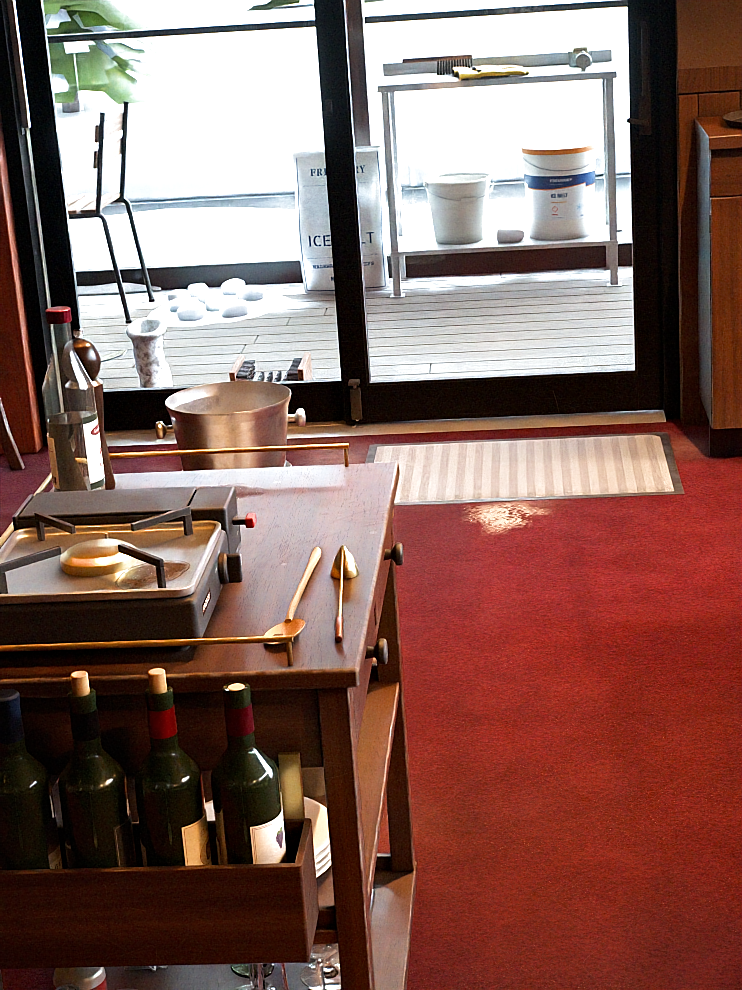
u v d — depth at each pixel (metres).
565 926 3.042
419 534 4.914
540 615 4.321
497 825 3.379
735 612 4.262
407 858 2.946
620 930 3.020
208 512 2.327
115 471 5.643
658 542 4.735
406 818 2.924
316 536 2.492
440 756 3.660
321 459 5.620
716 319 5.190
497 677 4.003
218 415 3.019
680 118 5.417
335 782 2.122
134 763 2.143
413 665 4.094
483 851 3.293
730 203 5.088
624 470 5.300
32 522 2.348
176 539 2.290
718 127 5.179
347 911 2.173
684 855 3.235
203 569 2.177
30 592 2.146
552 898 3.127
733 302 5.172
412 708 3.881
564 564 4.629
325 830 2.319
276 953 2.066
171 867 2.046
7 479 5.638
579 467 5.352
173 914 2.060
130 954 2.080
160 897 2.054
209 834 2.141
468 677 4.013
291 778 2.118
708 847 3.255
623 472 5.283
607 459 5.409
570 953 2.966
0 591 2.141
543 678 3.982
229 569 2.263
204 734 2.125
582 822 3.369
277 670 2.073
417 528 4.961
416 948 3.009
